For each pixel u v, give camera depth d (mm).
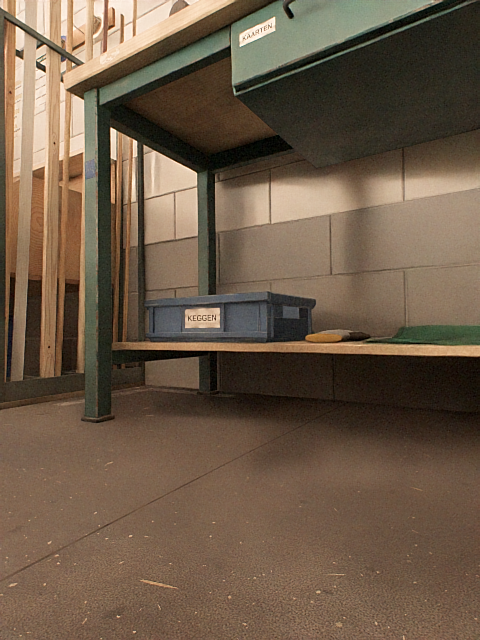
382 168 1244
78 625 325
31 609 345
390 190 1229
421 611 336
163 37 896
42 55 2198
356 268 1277
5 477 656
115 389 1598
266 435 885
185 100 1131
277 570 391
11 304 2312
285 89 843
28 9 1363
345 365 1288
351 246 1287
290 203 1404
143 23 1803
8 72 1312
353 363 1275
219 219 1562
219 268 1562
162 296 1709
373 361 1243
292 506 530
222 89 1082
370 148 1121
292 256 1395
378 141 1081
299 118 957
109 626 323
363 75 803
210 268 1464
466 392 1112
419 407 1177
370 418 1044
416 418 1042
